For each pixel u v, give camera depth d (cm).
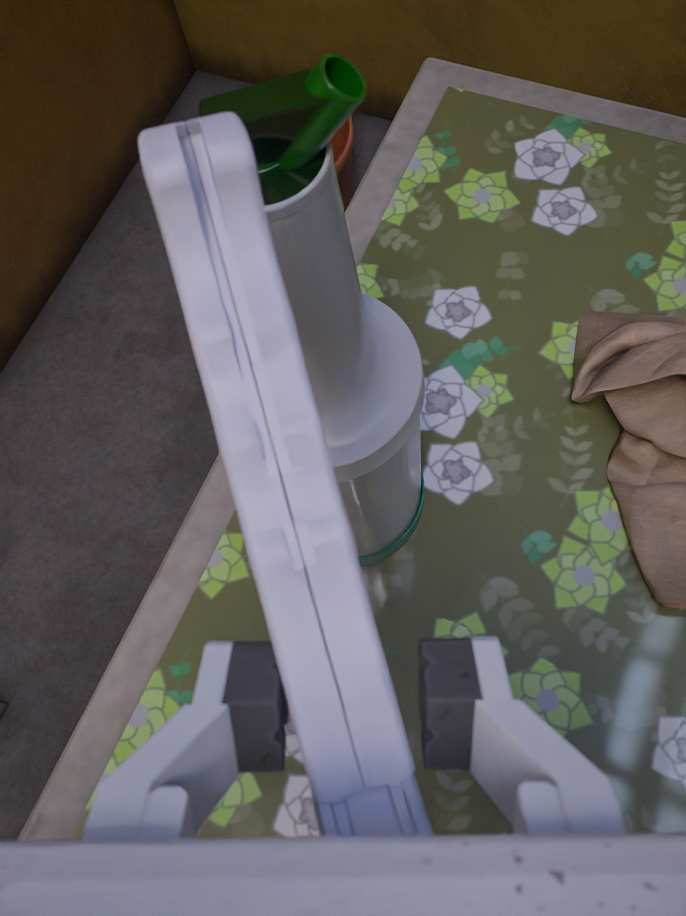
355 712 13.5
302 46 165.2
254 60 174.7
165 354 157.0
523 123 60.2
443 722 13.4
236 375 13.7
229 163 12.9
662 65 135.2
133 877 9.6
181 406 152.2
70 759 46.2
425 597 47.3
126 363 157.1
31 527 145.7
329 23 156.8
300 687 13.5
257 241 13.8
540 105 61.1
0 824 126.7
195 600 48.7
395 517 43.0
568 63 142.5
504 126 60.3
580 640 45.5
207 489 51.8
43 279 161.8
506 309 54.2
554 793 11.3
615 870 9.5
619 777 42.7
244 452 13.5
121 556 141.8
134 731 46.1
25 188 148.2
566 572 47.1
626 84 141.4
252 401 13.8
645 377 44.5
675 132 58.9
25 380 157.9
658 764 42.7
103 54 155.2
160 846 10.0
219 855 9.9
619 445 48.2
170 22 171.1
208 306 13.7
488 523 48.7
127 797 11.5
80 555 142.7
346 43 159.6
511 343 53.2
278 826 43.4
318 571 13.7
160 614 48.9
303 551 13.6
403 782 13.5
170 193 13.0
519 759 12.3
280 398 13.8
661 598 44.6
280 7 158.4
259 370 13.8
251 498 13.7
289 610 13.7
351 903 9.2
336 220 23.8
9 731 132.1
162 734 12.6
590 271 54.7
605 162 58.1
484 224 57.1
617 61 138.0
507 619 46.4
